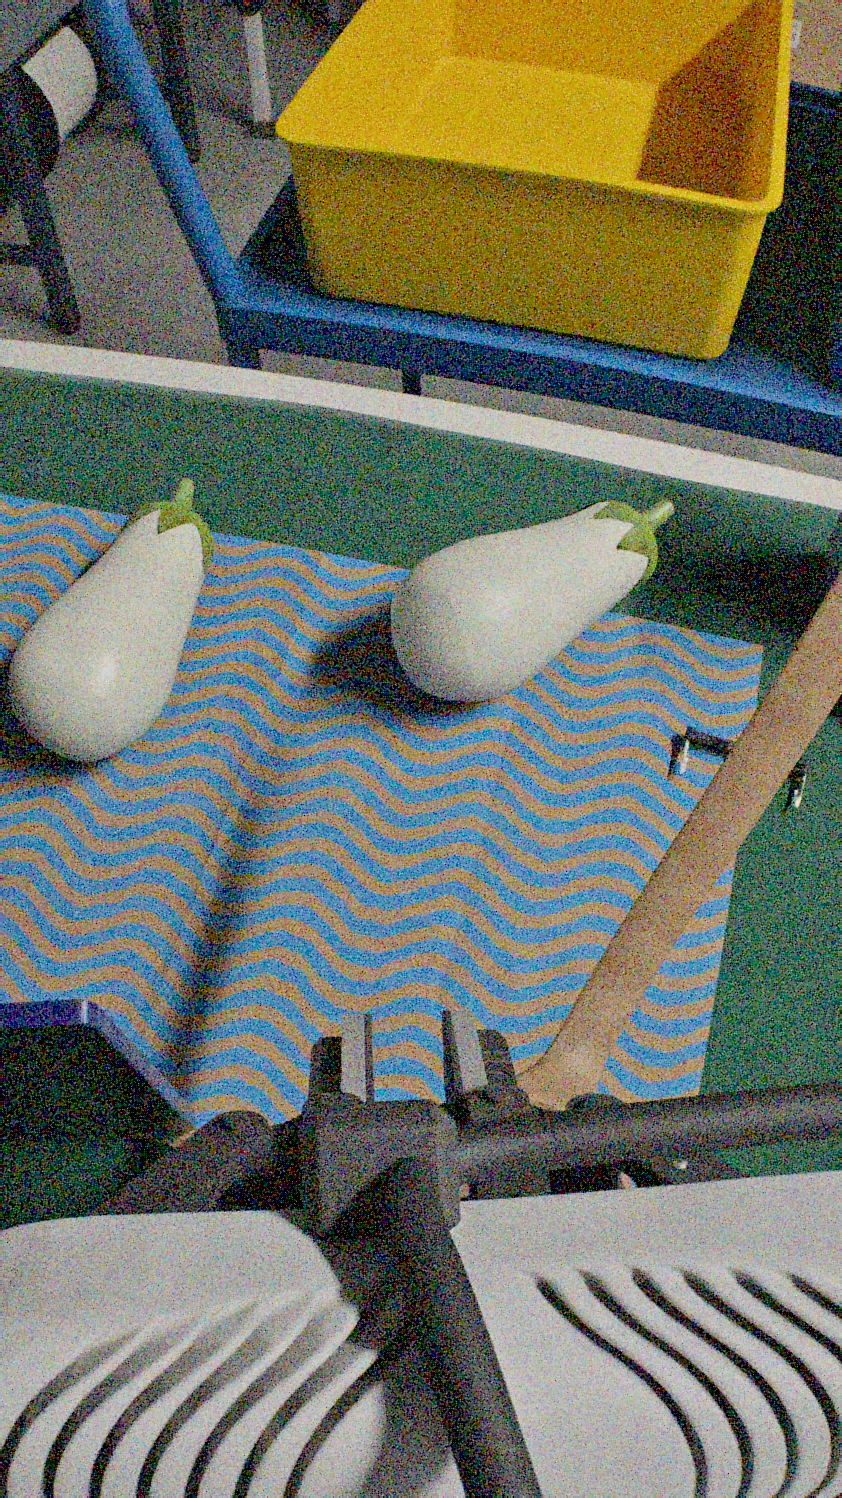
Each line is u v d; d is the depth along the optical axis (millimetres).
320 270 775
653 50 931
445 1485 70
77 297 1874
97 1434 68
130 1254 80
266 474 655
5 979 501
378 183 695
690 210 655
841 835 539
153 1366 70
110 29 595
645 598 610
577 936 513
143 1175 190
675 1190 87
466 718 571
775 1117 87
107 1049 350
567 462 659
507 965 506
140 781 552
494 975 504
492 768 556
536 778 554
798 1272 76
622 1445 70
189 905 520
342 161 685
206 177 2060
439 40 965
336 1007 497
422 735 566
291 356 1781
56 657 496
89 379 700
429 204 701
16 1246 82
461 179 678
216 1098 475
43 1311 73
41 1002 329
